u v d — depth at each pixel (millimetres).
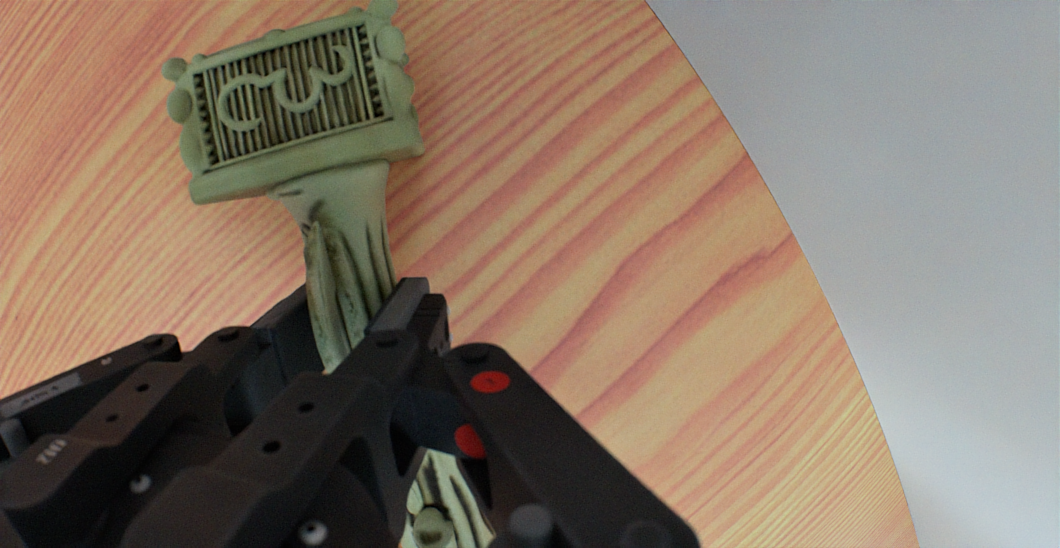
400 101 98
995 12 58
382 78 98
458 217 162
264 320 100
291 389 63
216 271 146
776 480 217
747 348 197
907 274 136
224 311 149
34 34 114
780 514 224
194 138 90
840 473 231
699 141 177
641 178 174
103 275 136
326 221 109
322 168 97
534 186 166
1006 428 119
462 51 154
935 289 126
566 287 174
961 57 72
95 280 135
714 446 202
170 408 59
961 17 66
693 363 191
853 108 114
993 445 132
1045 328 84
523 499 54
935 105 87
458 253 164
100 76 125
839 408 220
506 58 157
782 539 230
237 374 82
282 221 149
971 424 142
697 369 192
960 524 195
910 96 93
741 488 212
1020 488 122
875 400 220
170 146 136
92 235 133
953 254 110
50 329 132
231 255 147
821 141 136
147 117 133
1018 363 101
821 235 173
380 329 96
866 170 125
